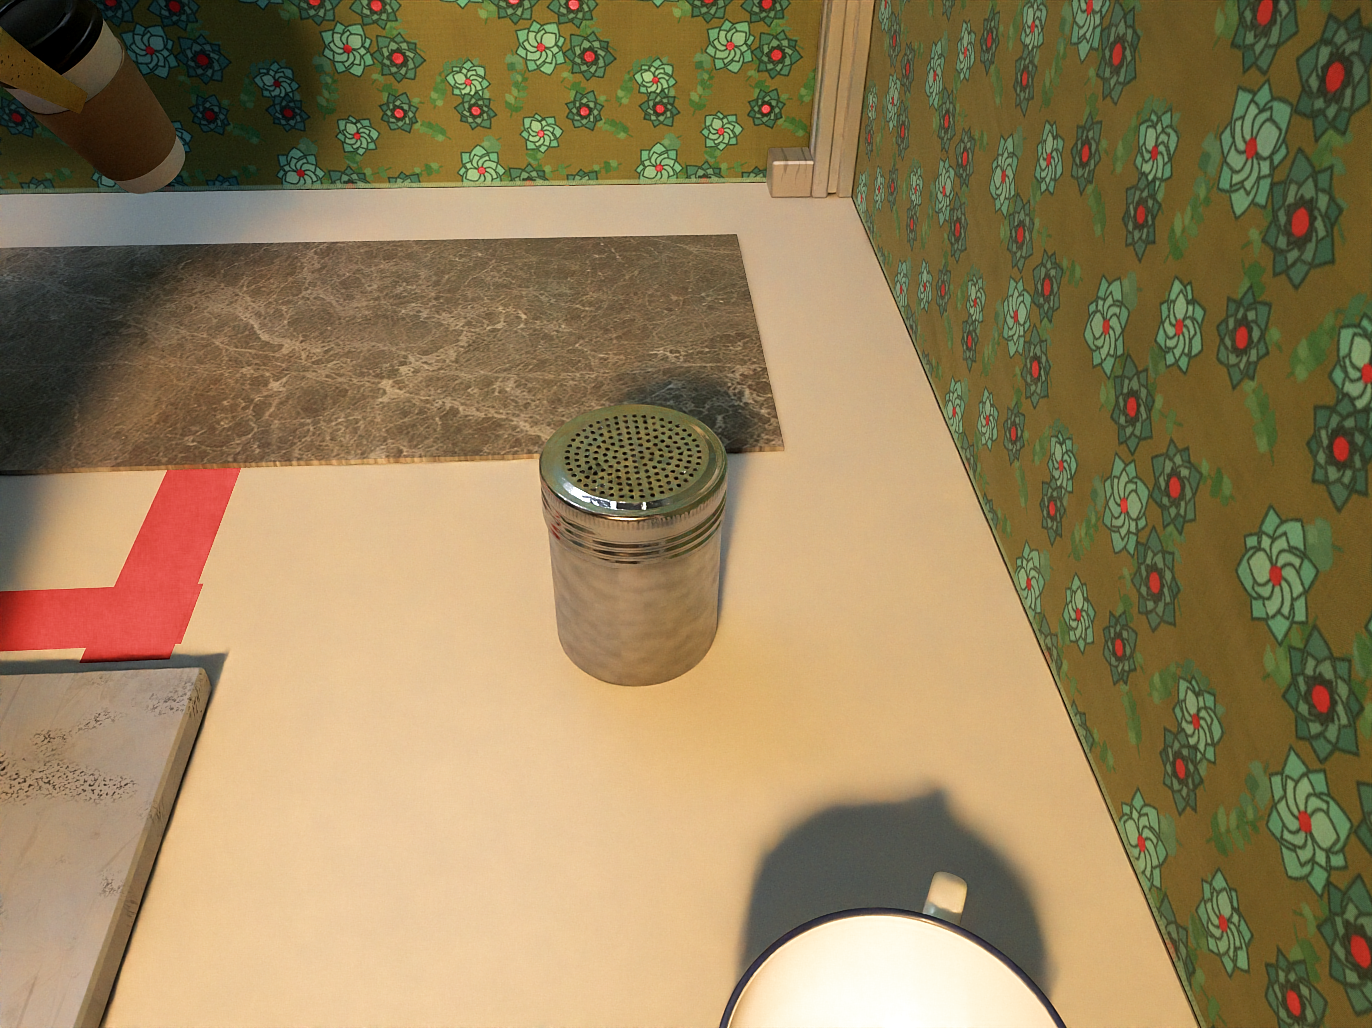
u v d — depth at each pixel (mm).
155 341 630
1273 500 296
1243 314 307
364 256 711
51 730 407
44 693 420
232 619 470
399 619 471
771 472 552
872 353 637
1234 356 313
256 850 386
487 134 777
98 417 573
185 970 353
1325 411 273
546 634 466
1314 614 280
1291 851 294
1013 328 484
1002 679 451
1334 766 274
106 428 566
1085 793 409
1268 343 296
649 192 797
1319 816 281
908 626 473
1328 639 275
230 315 653
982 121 515
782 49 752
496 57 743
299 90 748
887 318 667
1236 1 306
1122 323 381
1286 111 285
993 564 503
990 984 309
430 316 655
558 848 388
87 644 458
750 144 794
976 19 519
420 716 432
